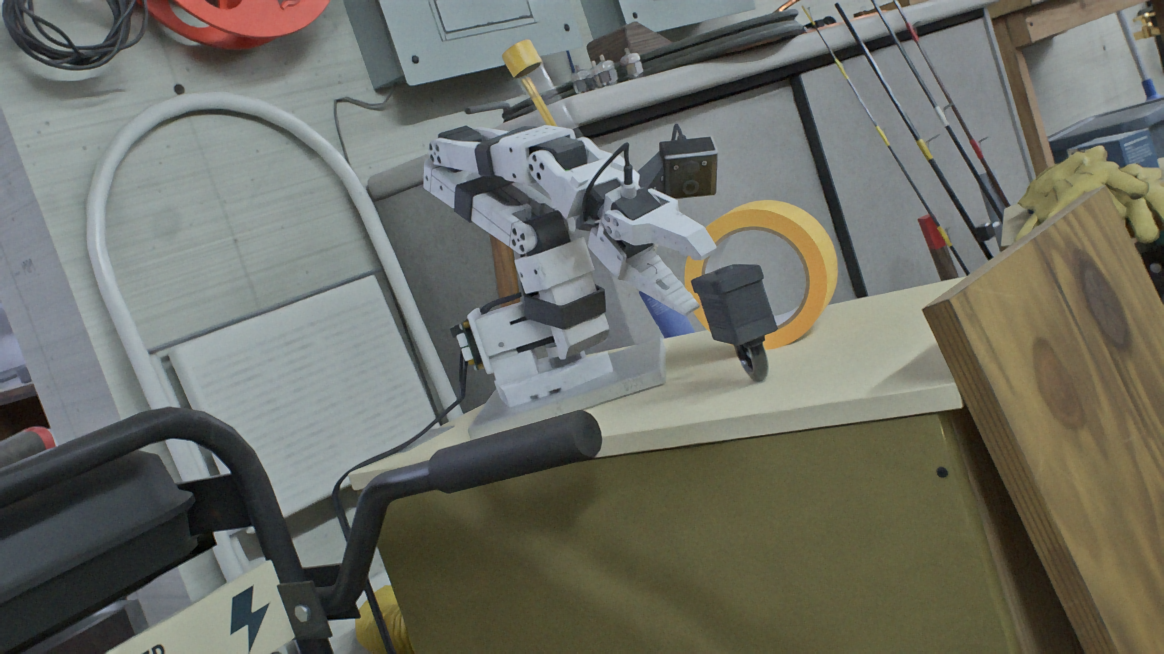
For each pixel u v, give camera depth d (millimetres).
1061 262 812
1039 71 3478
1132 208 1403
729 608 849
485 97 2019
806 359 897
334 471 1628
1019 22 2503
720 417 807
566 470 902
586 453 813
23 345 1642
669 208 906
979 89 2337
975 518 728
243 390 1571
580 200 947
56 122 1523
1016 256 767
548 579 947
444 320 1798
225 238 1658
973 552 727
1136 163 1615
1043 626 771
